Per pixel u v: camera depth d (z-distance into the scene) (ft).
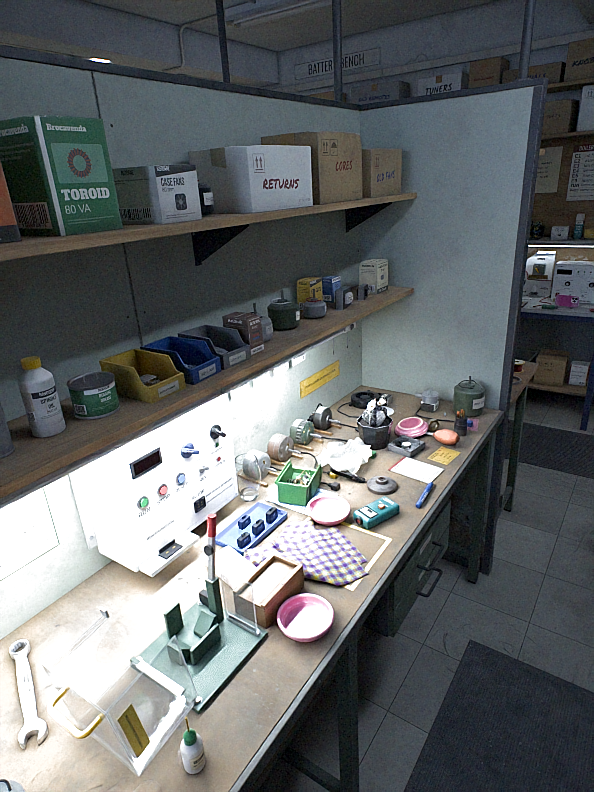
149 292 4.302
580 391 12.320
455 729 5.752
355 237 6.995
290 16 11.918
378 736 5.734
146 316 4.320
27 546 3.792
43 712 3.198
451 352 6.968
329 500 4.999
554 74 10.949
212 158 4.142
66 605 4.009
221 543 4.523
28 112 3.282
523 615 7.162
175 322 4.596
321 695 5.638
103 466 3.756
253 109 4.943
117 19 10.873
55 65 3.371
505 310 6.383
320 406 6.524
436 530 5.189
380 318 7.391
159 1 10.500
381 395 7.192
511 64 12.020
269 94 5.077
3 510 3.594
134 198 3.498
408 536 4.539
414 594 4.937
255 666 3.408
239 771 2.813
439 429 6.394
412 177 6.454
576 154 11.850
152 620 3.819
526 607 7.289
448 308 6.779
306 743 5.706
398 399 7.317
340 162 5.001
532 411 13.091
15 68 3.179
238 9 10.994
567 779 5.236
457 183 6.184
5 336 3.402
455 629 7.002
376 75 13.669
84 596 4.086
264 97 5.040
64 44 10.157
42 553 3.904
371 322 7.496
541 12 11.397
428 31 12.733
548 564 8.048
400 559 4.283
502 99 5.634
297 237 5.893
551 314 11.531
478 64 11.655
